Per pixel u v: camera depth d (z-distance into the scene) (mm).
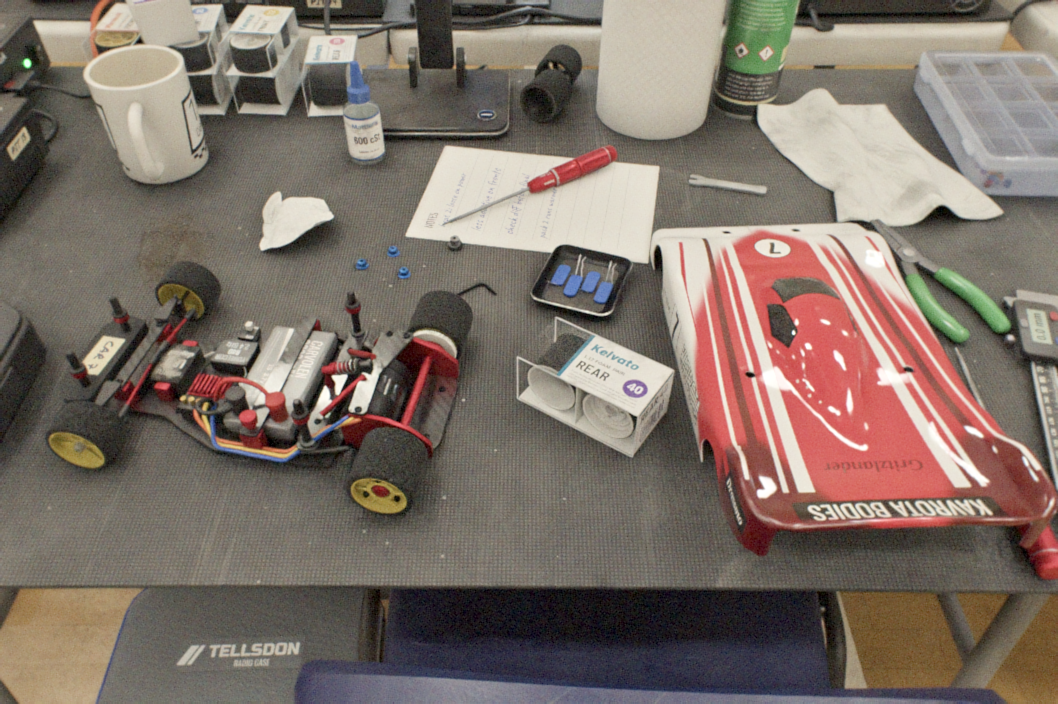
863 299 614
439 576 511
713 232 688
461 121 849
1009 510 470
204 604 1147
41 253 723
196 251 725
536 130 864
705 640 795
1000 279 698
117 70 780
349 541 525
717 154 831
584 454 572
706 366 563
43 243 733
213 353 626
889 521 457
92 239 737
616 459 569
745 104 865
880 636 1271
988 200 759
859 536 527
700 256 646
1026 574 511
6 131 747
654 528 531
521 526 532
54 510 541
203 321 664
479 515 538
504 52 1046
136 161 775
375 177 804
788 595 817
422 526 532
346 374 573
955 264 712
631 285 694
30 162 783
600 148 800
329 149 839
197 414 565
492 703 413
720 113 885
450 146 842
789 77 939
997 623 763
